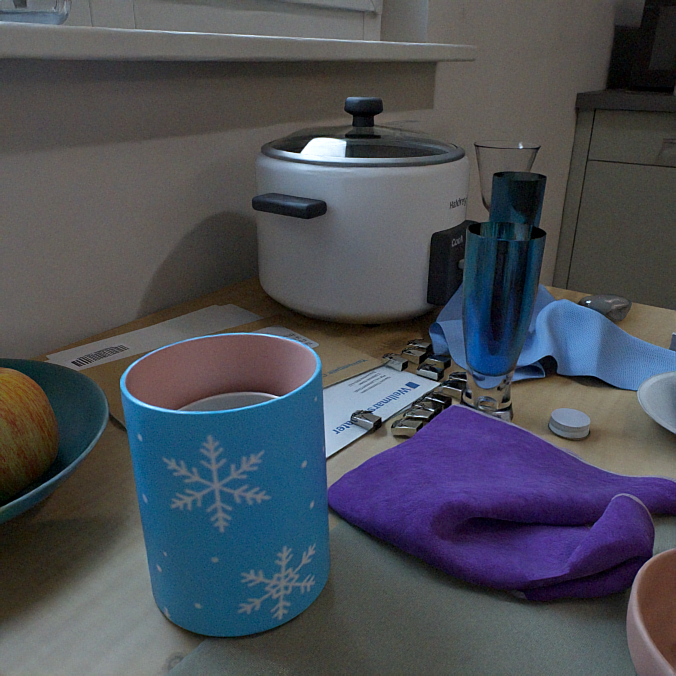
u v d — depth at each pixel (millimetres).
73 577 361
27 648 319
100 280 698
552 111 1757
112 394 542
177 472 289
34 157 608
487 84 1382
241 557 303
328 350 629
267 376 368
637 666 294
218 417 277
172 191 750
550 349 580
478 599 347
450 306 680
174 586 316
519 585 343
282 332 668
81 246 669
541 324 609
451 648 319
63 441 445
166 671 308
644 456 479
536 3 1495
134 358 607
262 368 368
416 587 354
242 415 279
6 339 626
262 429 285
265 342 361
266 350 363
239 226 855
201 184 784
